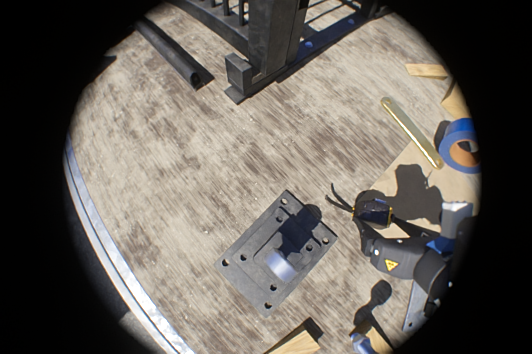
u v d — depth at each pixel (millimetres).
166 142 399
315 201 372
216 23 380
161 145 397
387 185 382
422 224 362
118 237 345
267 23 275
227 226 357
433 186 383
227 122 414
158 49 429
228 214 363
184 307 317
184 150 395
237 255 329
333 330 311
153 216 359
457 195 379
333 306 323
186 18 511
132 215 358
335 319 317
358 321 315
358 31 505
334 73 456
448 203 161
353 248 350
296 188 378
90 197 365
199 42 479
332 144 404
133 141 399
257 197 372
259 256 281
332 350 301
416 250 189
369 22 522
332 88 443
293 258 281
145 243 345
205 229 355
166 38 486
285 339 301
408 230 282
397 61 478
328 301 325
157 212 361
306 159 395
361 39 495
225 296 325
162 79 444
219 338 305
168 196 369
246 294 320
